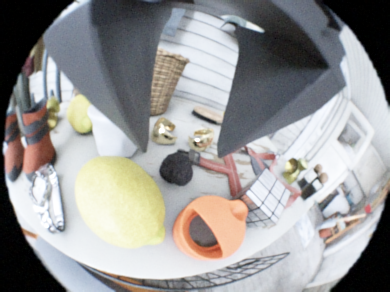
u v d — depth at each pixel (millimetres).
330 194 1316
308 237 663
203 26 276
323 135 1126
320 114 668
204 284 307
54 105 84
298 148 989
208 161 209
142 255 65
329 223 582
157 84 209
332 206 975
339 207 779
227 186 181
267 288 230
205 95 521
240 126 55
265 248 576
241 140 53
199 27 278
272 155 302
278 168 318
